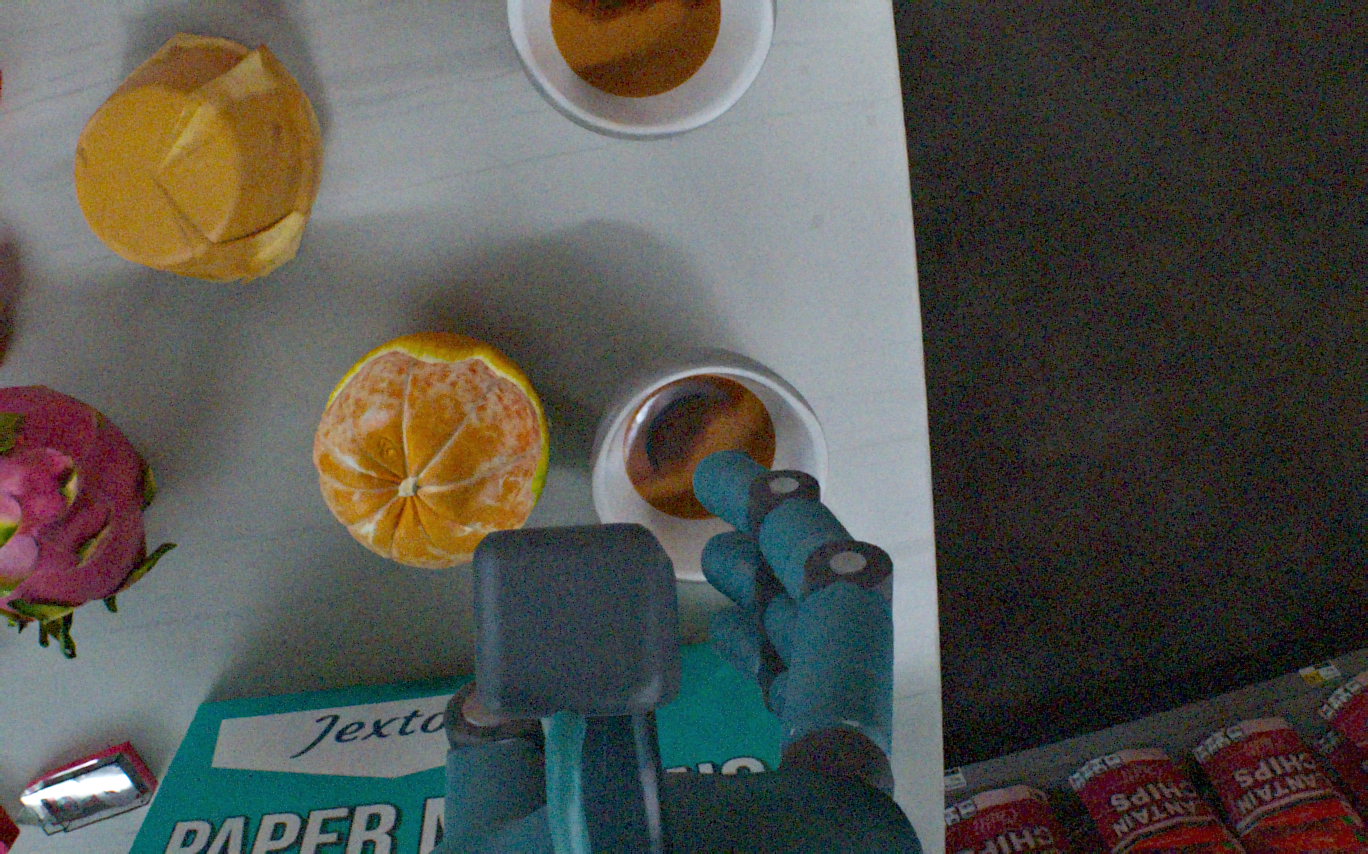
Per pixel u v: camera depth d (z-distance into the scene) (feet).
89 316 1.070
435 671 1.281
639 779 0.362
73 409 0.918
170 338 1.094
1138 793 4.218
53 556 0.890
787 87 1.106
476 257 1.119
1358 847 3.779
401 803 1.040
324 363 1.132
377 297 1.117
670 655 0.327
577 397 1.189
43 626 1.086
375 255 1.101
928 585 1.343
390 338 1.134
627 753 0.356
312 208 1.073
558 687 0.300
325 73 1.028
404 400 0.956
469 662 1.284
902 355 1.230
